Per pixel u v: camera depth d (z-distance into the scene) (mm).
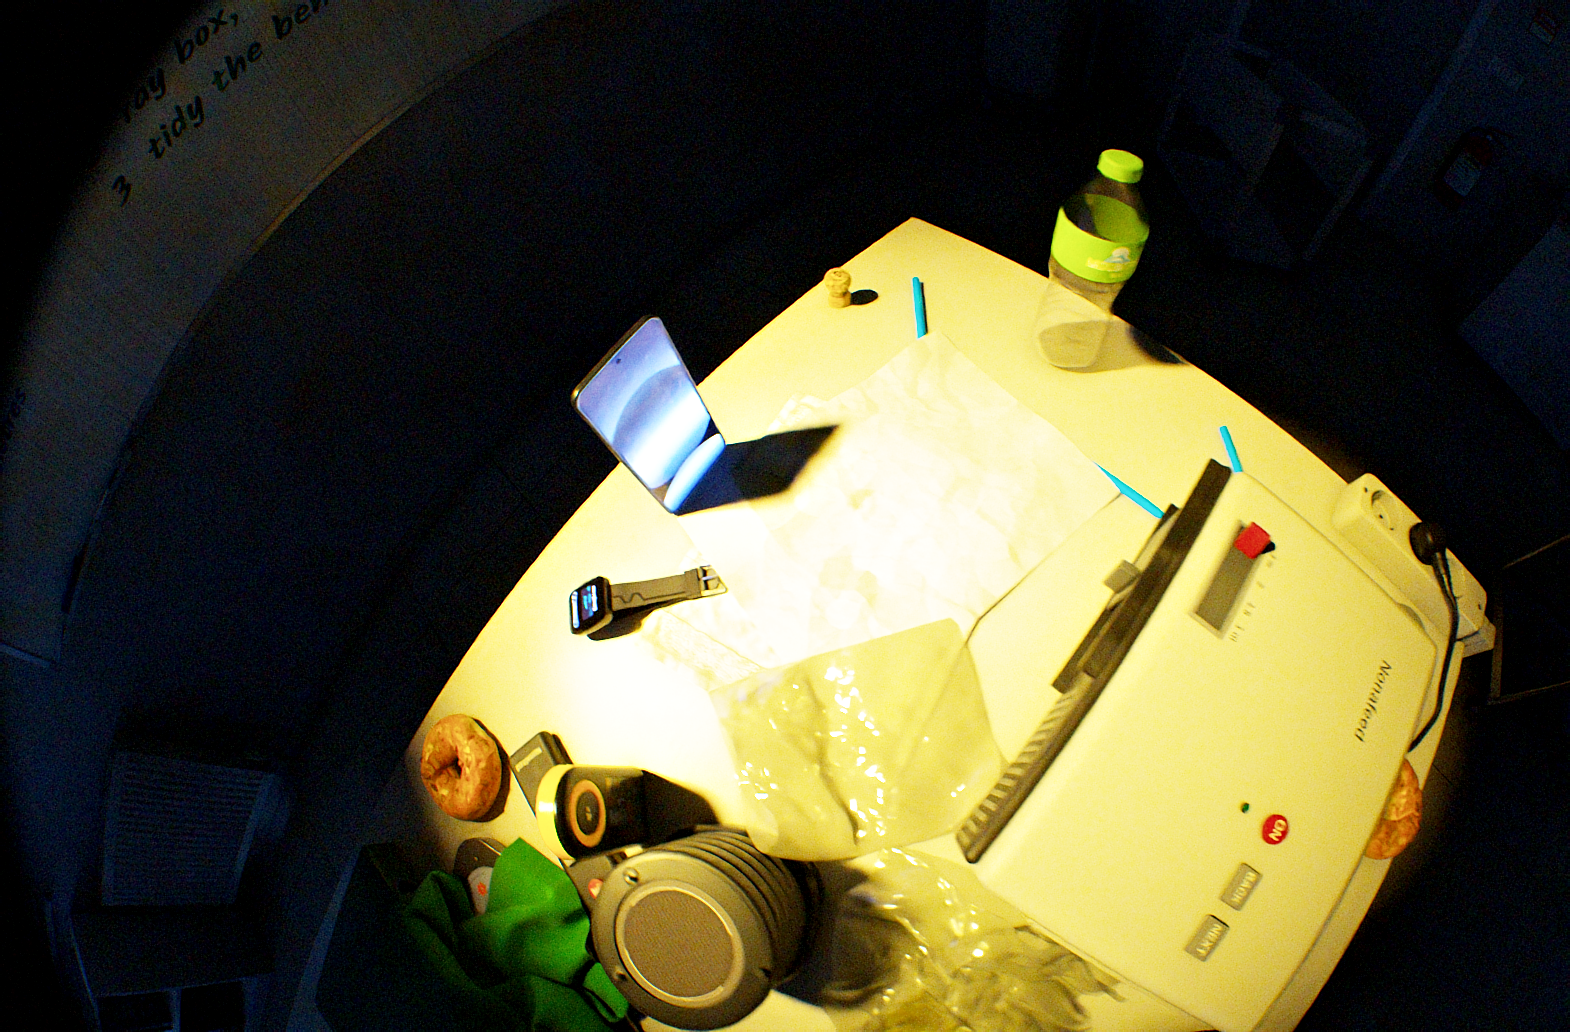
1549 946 803
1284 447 438
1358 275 1589
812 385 451
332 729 1059
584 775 278
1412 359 1457
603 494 423
